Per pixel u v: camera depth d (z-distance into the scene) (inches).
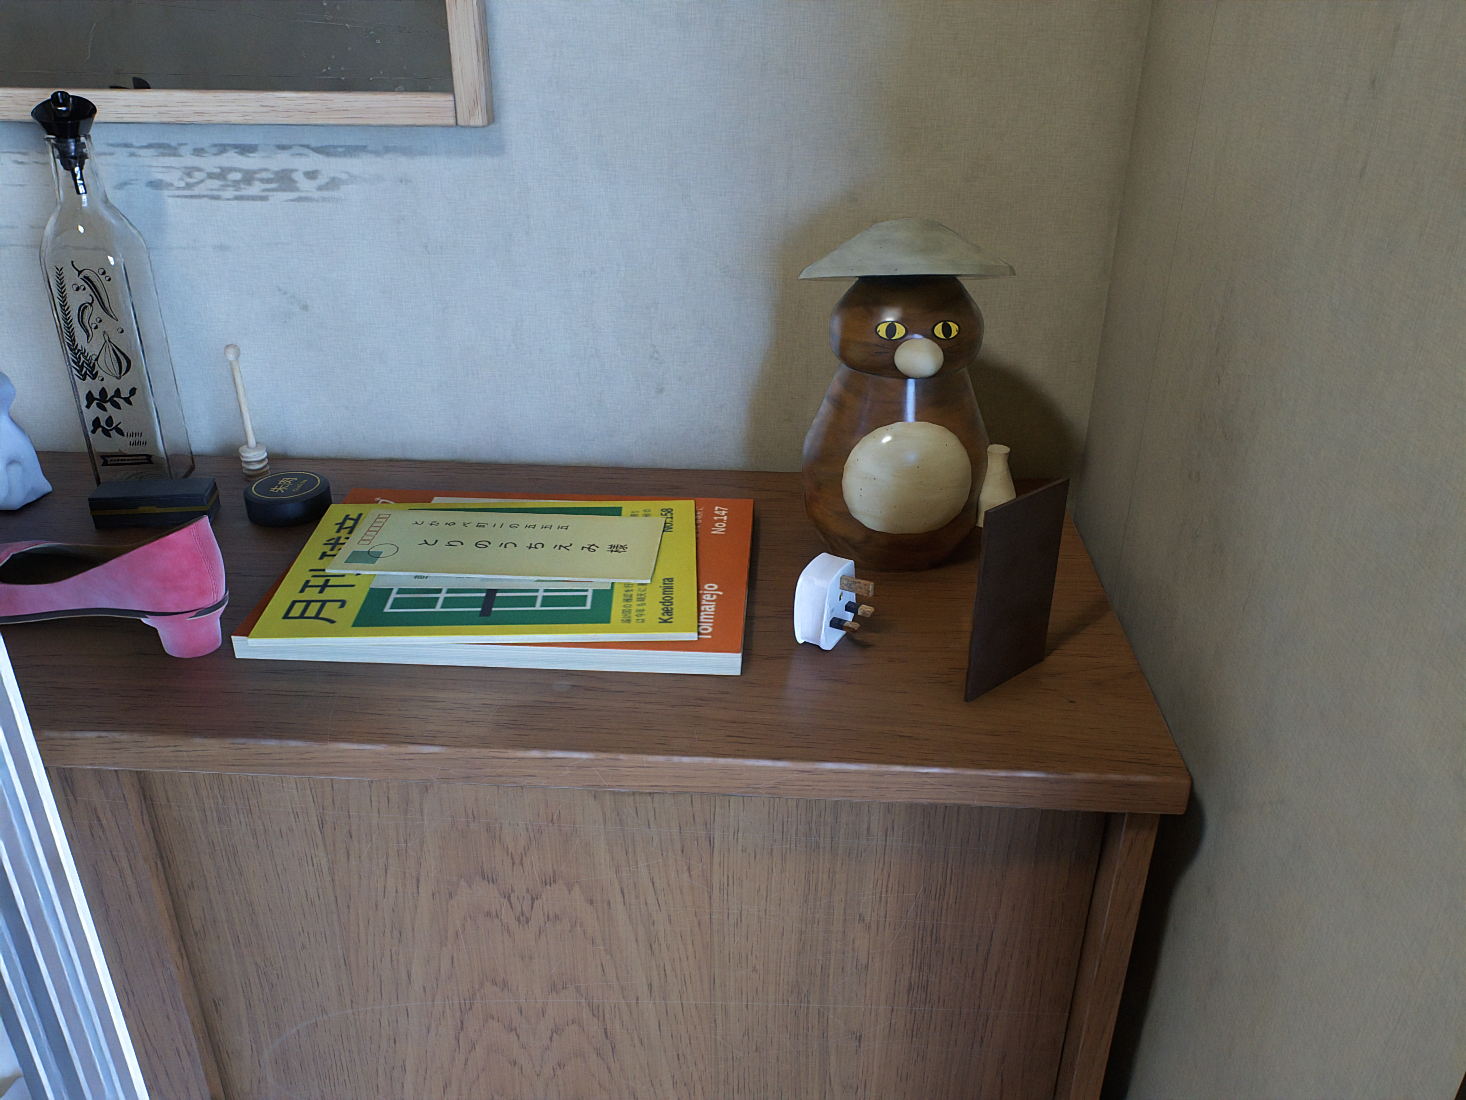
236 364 35.86
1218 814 25.15
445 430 38.80
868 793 24.78
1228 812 24.59
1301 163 22.01
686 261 35.79
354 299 36.98
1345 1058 19.23
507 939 29.46
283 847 28.54
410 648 27.64
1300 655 21.39
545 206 35.31
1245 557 24.11
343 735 25.35
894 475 29.83
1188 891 26.84
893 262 27.95
